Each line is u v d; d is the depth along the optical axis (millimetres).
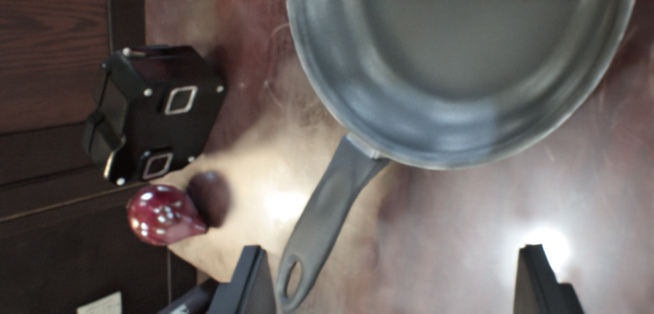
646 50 266
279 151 450
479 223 344
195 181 536
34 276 1363
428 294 381
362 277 418
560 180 306
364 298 421
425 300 384
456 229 356
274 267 484
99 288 1513
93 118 447
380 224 396
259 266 176
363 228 408
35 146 1286
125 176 465
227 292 164
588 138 292
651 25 263
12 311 1345
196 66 450
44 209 1345
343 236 422
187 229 516
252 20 439
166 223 504
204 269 557
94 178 1409
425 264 378
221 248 530
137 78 409
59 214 1366
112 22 1347
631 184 283
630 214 286
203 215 539
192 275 1751
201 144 506
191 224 517
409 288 391
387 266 400
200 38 486
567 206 306
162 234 507
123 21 1367
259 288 176
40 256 1361
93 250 1468
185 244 570
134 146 445
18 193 1275
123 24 1370
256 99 455
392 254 395
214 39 474
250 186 483
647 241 283
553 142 304
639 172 279
